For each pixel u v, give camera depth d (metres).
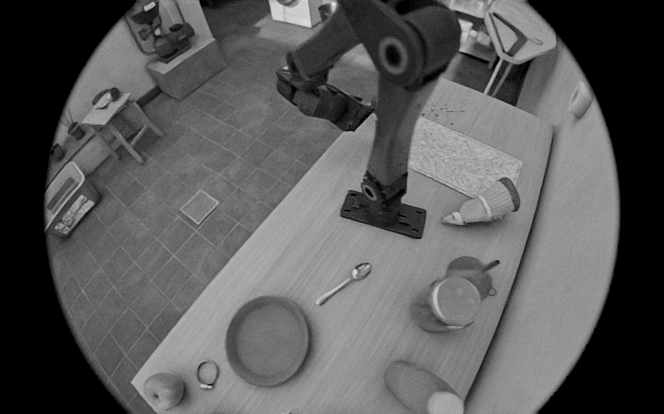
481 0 1.897
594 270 0.285
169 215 1.616
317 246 0.549
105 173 1.847
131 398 1.086
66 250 1.526
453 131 0.686
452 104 0.747
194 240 1.519
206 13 3.251
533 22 1.031
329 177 0.637
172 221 1.595
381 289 0.499
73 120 1.726
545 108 0.937
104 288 1.388
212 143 1.909
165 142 1.956
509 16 1.042
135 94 2.120
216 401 0.413
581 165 0.455
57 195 1.654
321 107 0.498
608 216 0.299
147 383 0.370
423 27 0.213
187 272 1.422
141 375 0.433
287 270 0.527
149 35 1.788
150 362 0.446
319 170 0.649
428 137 0.679
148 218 1.614
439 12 0.223
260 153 1.828
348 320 0.474
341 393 0.415
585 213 0.372
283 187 1.673
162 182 1.755
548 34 0.974
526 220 0.551
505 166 0.621
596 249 0.301
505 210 0.491
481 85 2.101
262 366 0.436
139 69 2.030
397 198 0.506
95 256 1.496
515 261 0.507
